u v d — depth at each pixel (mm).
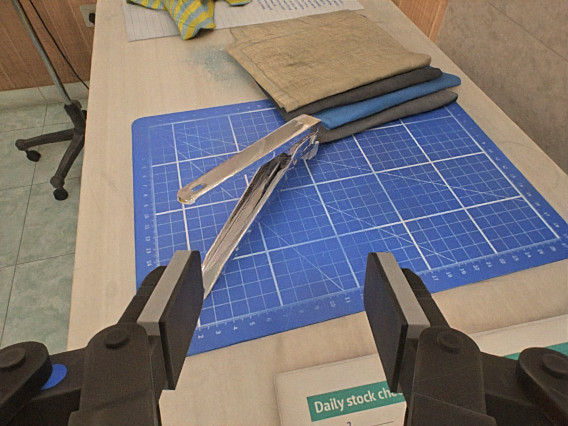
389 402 190
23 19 1214
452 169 299
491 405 74
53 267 1336
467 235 259
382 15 472
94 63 392
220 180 185
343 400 190
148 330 87
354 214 269
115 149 312
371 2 495
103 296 230
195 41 424
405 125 332
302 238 255
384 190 284
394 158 306
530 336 212
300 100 322
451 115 343
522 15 375
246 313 222
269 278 236
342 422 184
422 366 73
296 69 359
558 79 349
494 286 239
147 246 249
